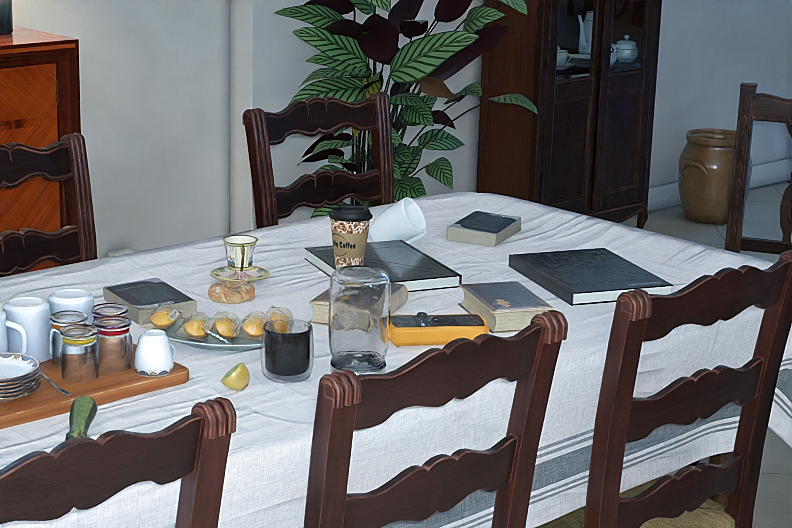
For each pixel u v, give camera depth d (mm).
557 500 2803
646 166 6540
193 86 5329
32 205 4470
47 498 1843
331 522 2189
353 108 4151
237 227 5525
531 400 2415
